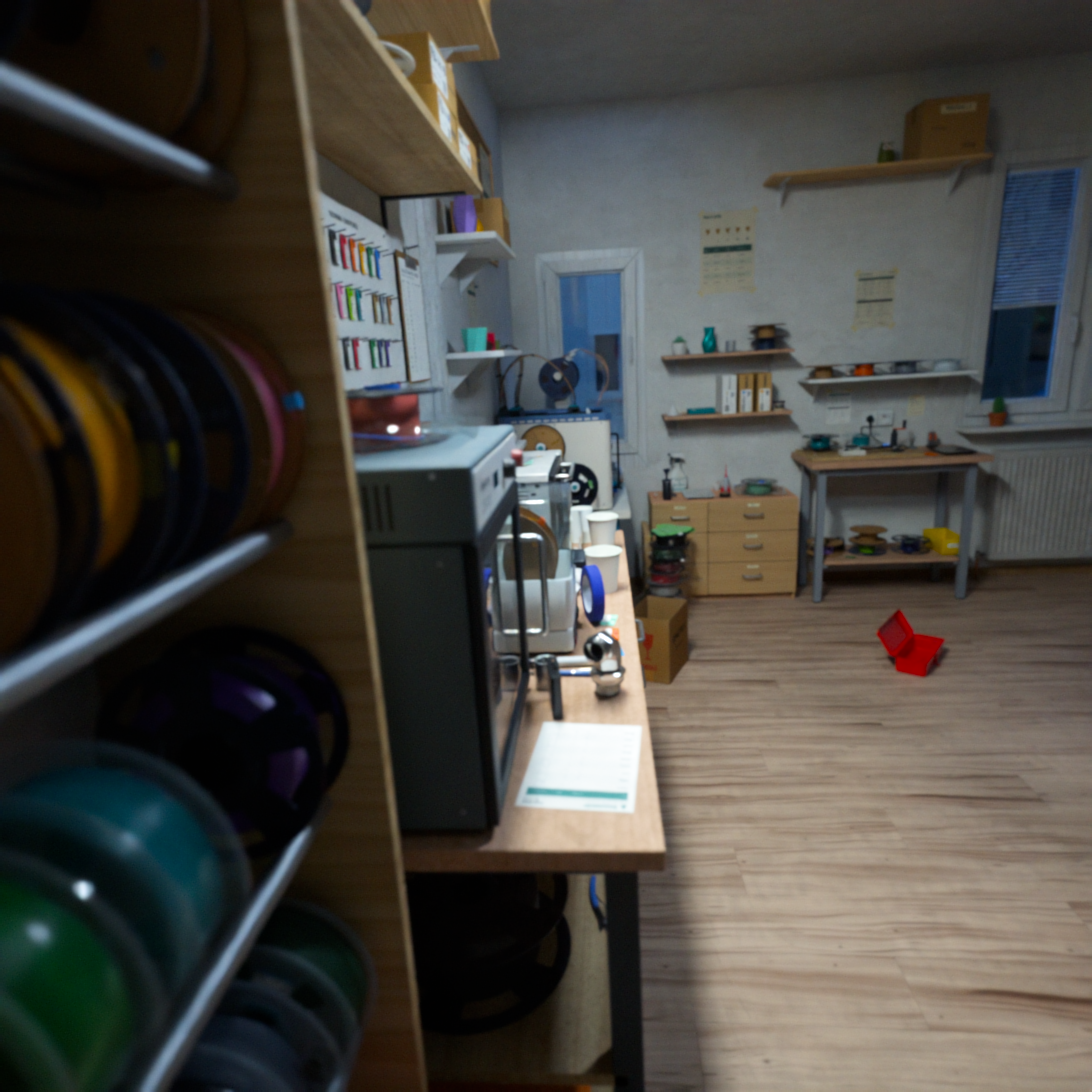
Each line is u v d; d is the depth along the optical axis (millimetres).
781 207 3969
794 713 2914
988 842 2142
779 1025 1610
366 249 1547
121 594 442
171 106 496
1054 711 2839
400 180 1557
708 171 3953
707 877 2052
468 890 1158
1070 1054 1529
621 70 3486
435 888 1137
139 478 422
